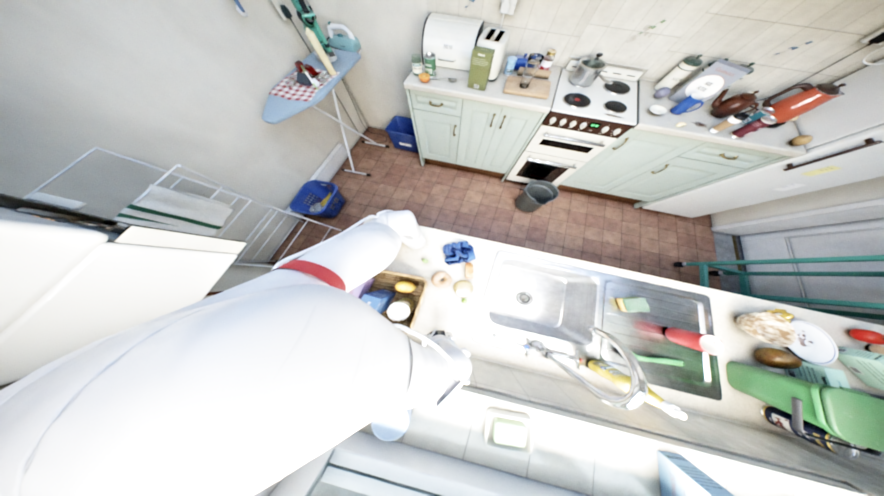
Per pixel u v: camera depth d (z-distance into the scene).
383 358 0.101
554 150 1.341
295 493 0.273
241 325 0.055
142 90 0.763
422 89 1.104
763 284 1.544
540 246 1.692
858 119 0.876
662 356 0.629
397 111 1.841
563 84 1.132
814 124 0.993
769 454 0.439
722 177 1.270
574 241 1.718
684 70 1.003
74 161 0.649
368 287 0.648
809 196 1.350
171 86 0.824
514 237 1.716
